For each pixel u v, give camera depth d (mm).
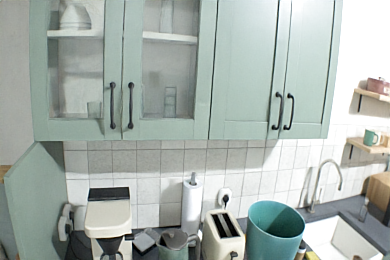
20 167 624
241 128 989
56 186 999
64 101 1077
